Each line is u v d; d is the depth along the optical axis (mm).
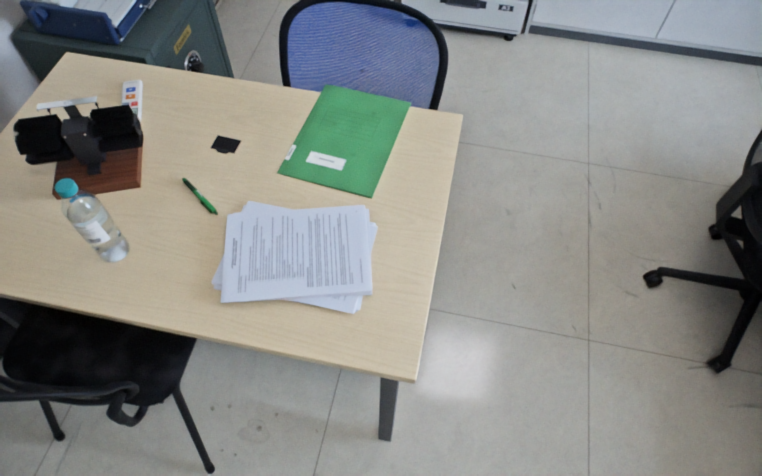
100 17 1467
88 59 1459
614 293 1923
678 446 1642
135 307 1064
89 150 1175
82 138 1144
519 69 2564
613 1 2473
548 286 1934
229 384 1726
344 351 1021
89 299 1072
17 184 1225
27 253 1127
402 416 1679
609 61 2605
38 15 1478
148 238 1151
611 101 2455
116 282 1093
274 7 2799
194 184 1232
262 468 1591
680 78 2546
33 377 1278
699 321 1868
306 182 1240
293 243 1124
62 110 1353
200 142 1302
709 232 2071
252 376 1741
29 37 1566
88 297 1074
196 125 1332
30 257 1122
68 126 1137
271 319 1054
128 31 1574
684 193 2172
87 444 1621
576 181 2198
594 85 2511
